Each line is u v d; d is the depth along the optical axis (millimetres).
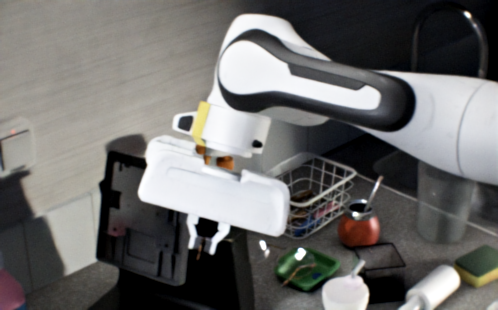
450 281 1599
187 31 1722
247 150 1172
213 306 1549
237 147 1166
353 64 2137
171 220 1426
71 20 1520
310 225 1833
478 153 932
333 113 991
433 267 1713
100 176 1685
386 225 1852
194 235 1206
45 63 1512
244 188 1198
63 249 1660
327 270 1698
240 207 1197
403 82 963
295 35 1160
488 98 936
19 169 1496
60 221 1633
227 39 1183
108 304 1581
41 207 1608
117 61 1623
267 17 1162
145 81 1688
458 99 951
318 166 2085
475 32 1995
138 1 1611
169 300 1587
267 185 1188
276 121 1980
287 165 2060
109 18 1577
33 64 1495
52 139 1576
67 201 1641
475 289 1646
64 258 1669
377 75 971
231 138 1163
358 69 983
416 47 2136
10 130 1457
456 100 951
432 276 1596
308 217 1880
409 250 1767
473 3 2443
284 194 1191
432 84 967
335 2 2012
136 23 1625
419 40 2133
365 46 2148
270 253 1758
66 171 1623
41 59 1503
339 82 986
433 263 1725
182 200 1192
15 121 1486
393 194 1968
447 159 965
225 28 1792
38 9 1465
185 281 1549
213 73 1810
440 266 1630
